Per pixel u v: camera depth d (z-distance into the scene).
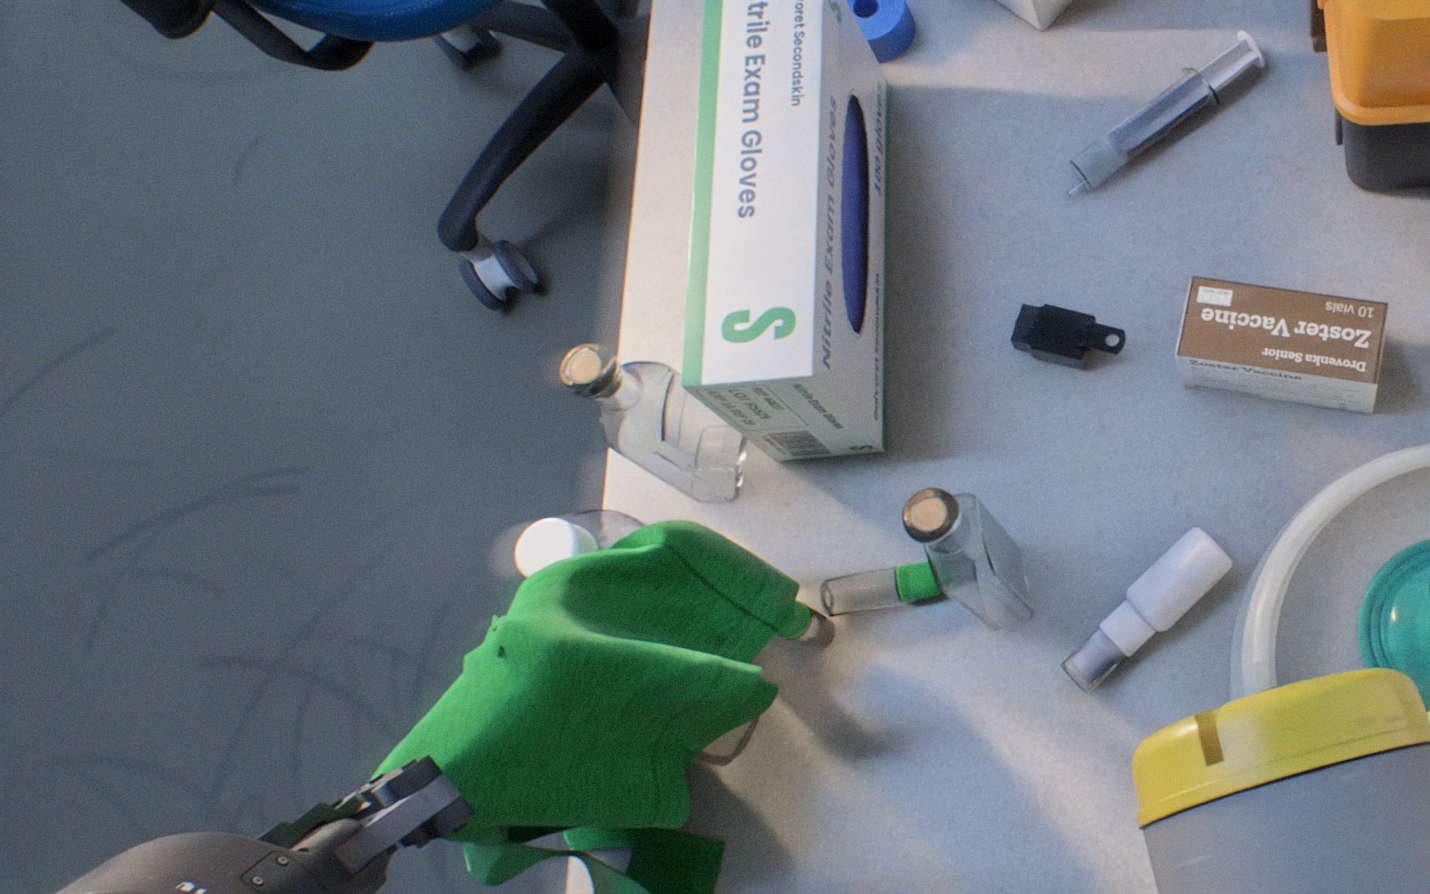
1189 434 0.756
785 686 0.723
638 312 0.796
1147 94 0.825
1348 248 0.787
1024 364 0.774
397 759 0.517
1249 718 0.301
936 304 0.788
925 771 0.706
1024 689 0.717
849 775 0.707
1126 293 0.784
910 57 0.841
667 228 0.812
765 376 0.646
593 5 1.608
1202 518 0.741
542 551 0.612
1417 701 0.323
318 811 0.440
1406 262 0.782
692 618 0.642
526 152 1.665
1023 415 0.764
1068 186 0.808
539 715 0.543
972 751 0.708
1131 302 0.783
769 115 0.691
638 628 0.616
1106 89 0.827
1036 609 0.730
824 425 0.712
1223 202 0.800
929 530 0.588
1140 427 0.759
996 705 0.715
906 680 0.721
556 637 0.552
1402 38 0.640
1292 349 0.717
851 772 0.708
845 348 0.701
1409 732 0.310
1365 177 0.776
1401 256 0.783
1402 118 0.698
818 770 0.709
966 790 0.702
